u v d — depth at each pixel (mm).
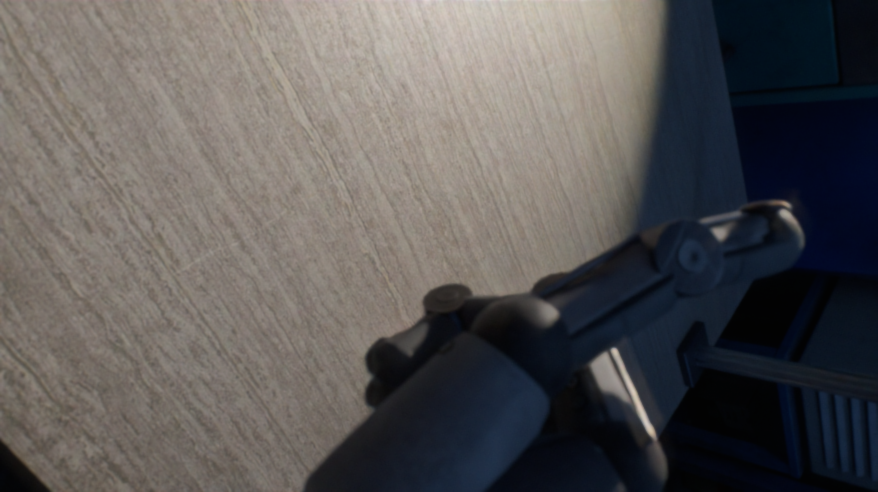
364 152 425
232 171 362
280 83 378
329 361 420
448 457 108
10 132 286
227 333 368
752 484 1637
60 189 302
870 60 810
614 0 614
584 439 118
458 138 484
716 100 790
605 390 133
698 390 2109
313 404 414
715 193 810
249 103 365
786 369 707
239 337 374
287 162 386
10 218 289
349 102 413
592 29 593
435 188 472
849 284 1450
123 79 317
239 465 380
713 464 1725
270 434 393
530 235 554
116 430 329
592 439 121
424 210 466
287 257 391
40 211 297
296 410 405
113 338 325
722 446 1604
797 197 1174
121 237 323
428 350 165
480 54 493
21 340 296
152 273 336
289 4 377
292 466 407
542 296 133
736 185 854
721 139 809
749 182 1227
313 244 403
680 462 1783
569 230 594
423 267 470
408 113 448
